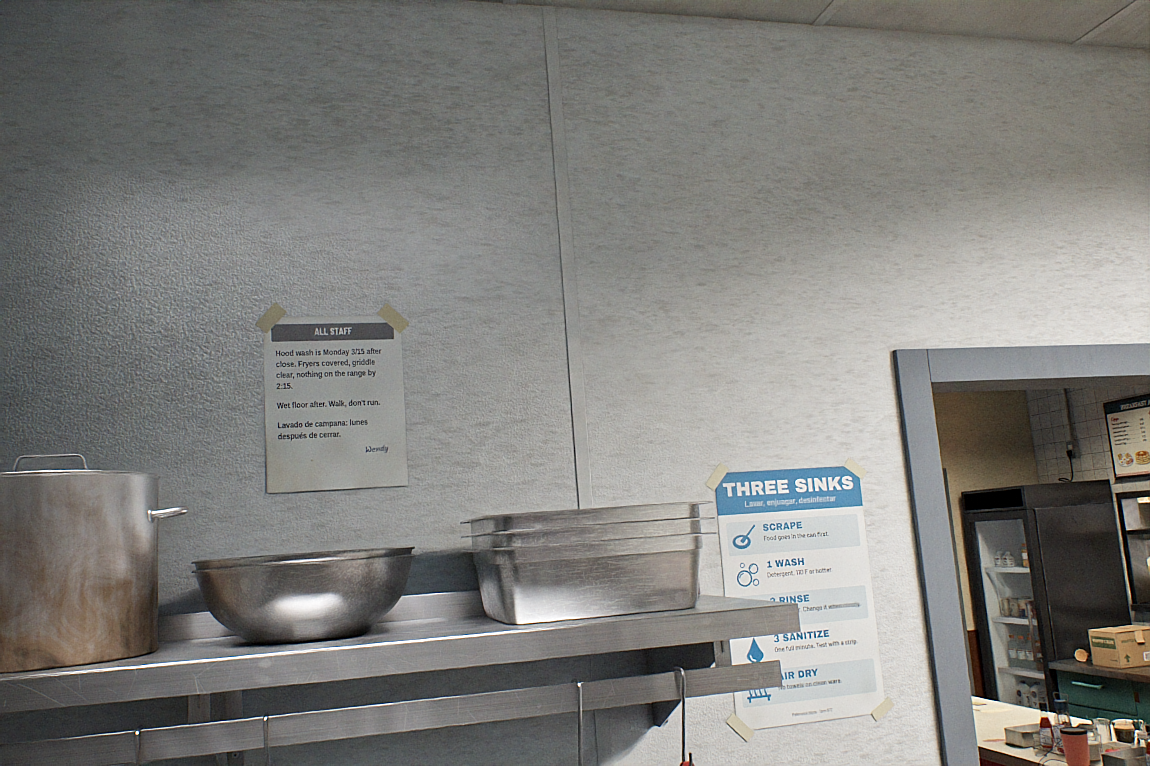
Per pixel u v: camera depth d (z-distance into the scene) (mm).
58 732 1383
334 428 1549
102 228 1515
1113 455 6228
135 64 1571
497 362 1633
